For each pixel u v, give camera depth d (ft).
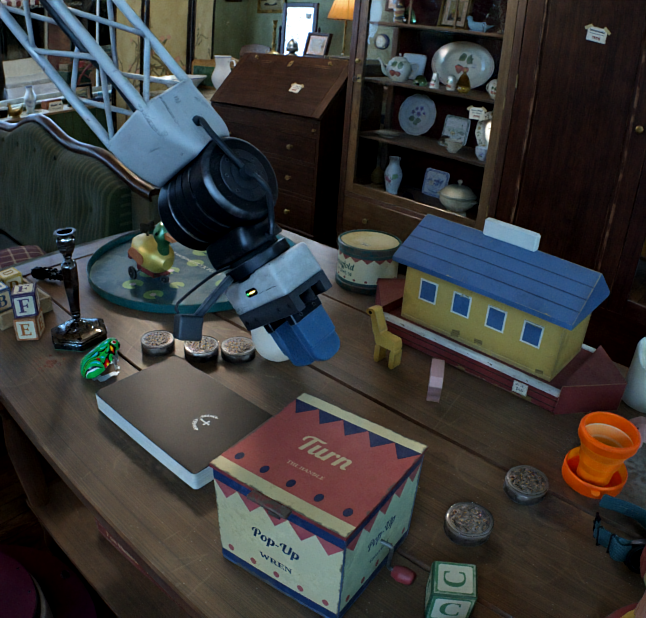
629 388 2.790
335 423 1.837
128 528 1.880
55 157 5.682
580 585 1.825
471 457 2.396
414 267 2.930
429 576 1.749
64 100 16.855
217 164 1.691
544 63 6.519
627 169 6.373
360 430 1.818
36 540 4.545
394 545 1.880
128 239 4.117
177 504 2.013
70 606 3.867
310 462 1.667
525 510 2.140
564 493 2.231
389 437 1.800
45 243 6.129
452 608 1.643
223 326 3.162
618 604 1.749
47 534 4.288
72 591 3.992
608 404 2.737
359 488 1.592
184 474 2.085
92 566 3.712
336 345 1.980
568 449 2.479
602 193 6.699
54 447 2.177
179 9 13.225
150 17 12.715
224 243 1.818
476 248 2.872
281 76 10.207
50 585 3.995
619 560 1.875
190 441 2.190
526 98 6.846
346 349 3.063
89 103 1.679
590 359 2.860
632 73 5.888
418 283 3.033
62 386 2.539
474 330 2.912
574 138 6.665
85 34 1.449
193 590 1.698
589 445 2.147
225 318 3.247
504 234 2.827
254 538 1.672
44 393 2.475
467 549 1.957
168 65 1.683
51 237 6.043
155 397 2.406
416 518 2.074
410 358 3.039
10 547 4.231
